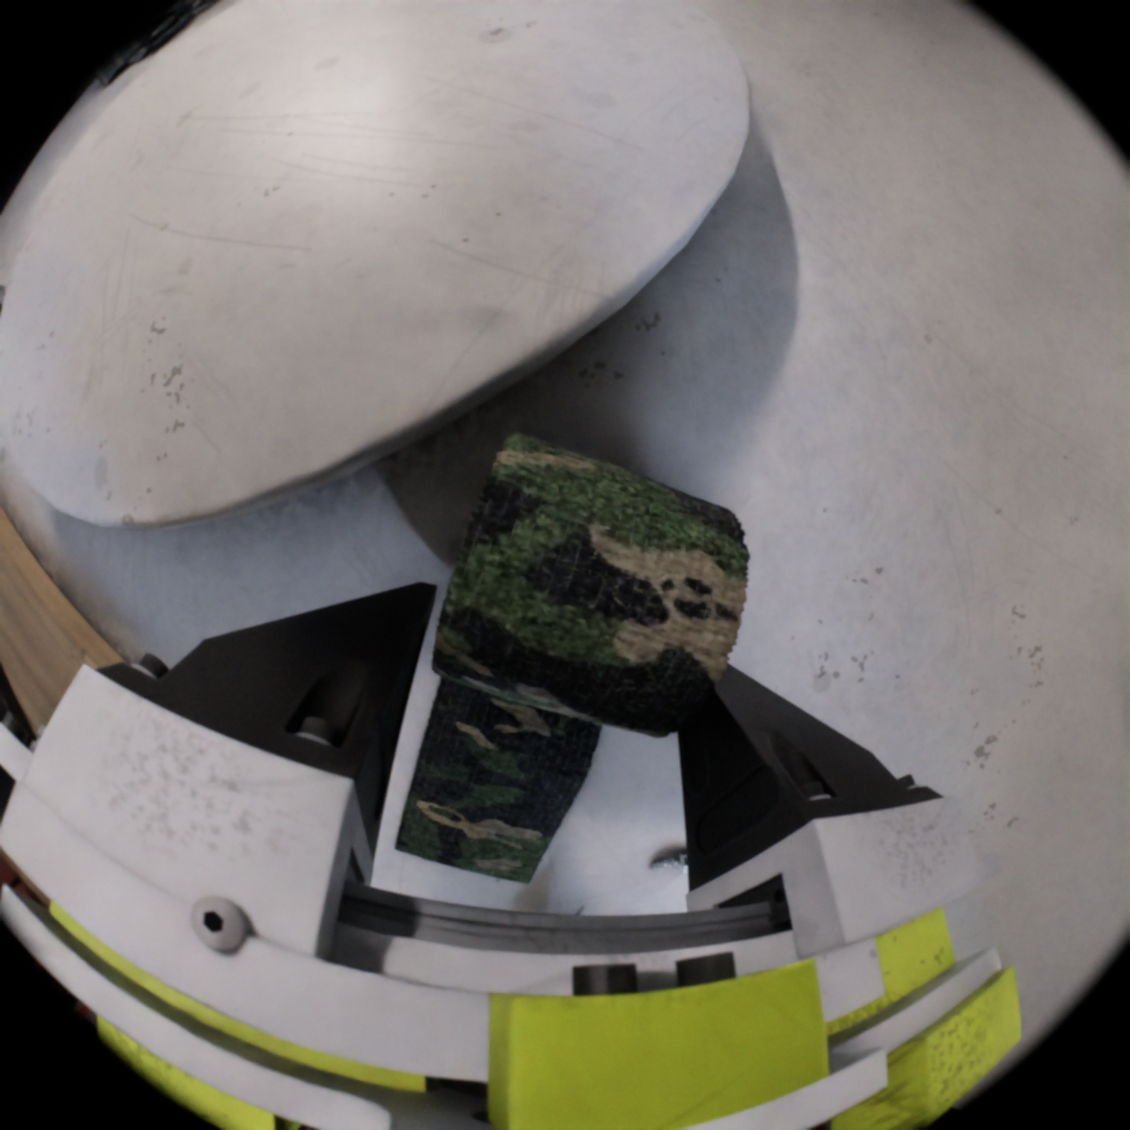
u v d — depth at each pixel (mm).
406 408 82
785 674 143
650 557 79
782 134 130
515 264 82
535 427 128
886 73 122
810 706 145
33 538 104
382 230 78
